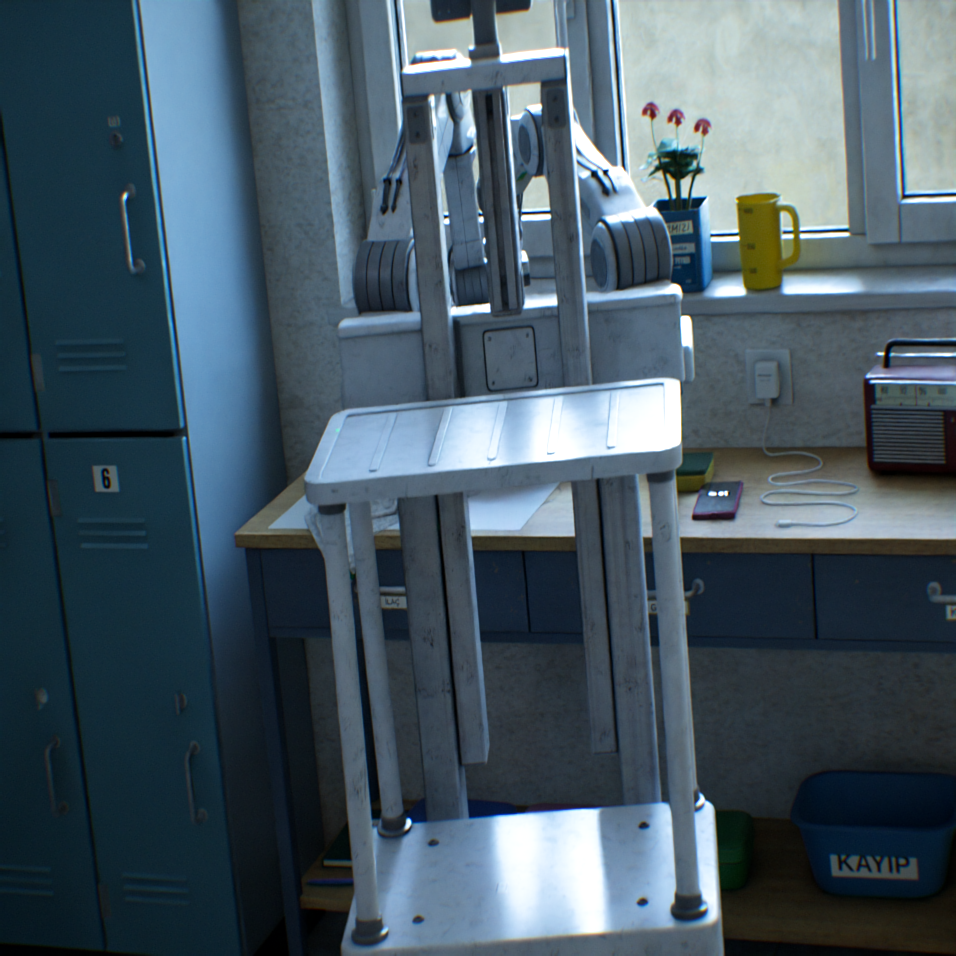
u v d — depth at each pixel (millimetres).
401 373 3458
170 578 4267
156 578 4278
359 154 4554
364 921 3163
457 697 3484
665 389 3233
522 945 3125
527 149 3765
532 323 3426
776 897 4098
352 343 3453
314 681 4695
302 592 4145
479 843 3396
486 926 3168
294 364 4545
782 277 4219
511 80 3281
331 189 4437
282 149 4447
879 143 4177
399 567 4067
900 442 3981
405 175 3601
